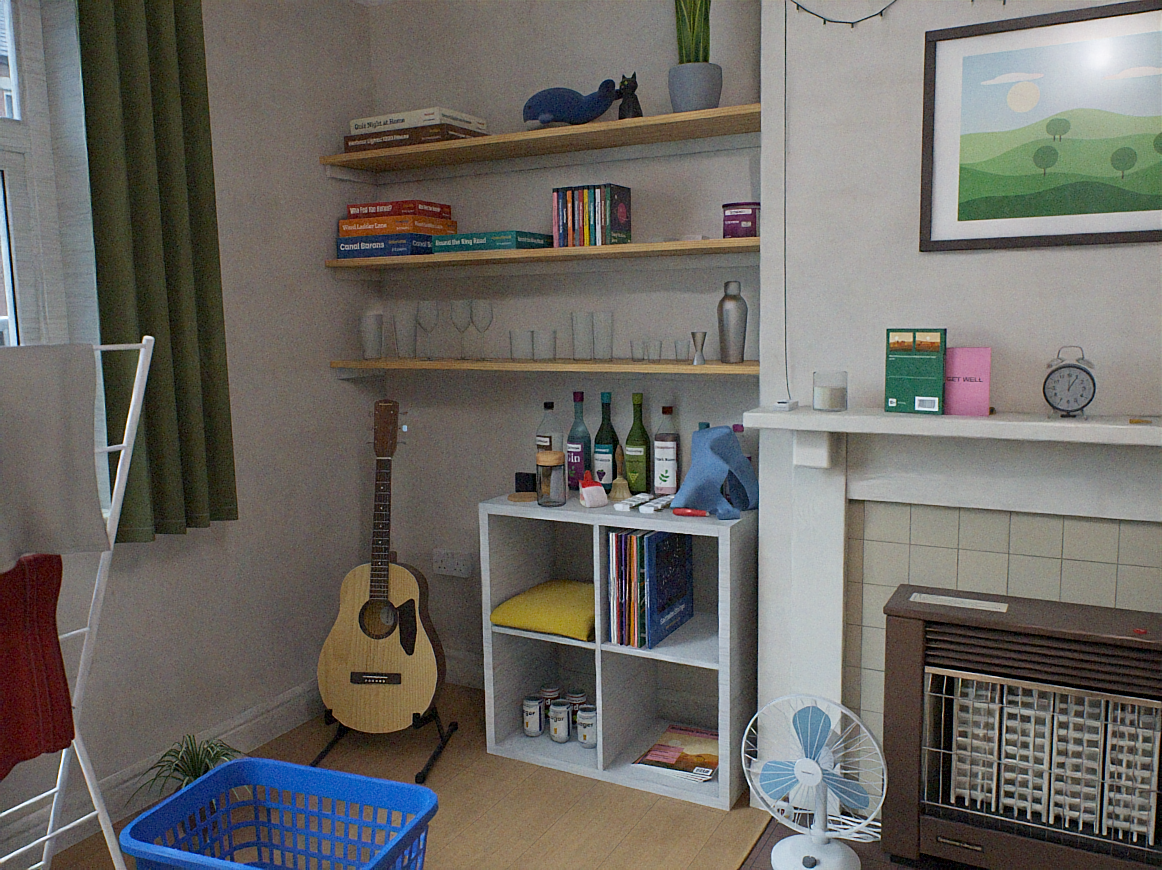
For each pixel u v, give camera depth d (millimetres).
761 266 2376
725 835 2416
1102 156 1992
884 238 2230
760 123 2555
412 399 3386
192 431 2497
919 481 2221
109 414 2335
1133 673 1909
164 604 2652
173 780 2687
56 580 1485
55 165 2450
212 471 2595
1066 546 2115
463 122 2971
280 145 2948
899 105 2179
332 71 3130
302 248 3048
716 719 2960
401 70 3236
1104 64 1970
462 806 2582
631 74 2847
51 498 1324
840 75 2232
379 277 3348
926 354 2115
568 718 2878
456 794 2647
